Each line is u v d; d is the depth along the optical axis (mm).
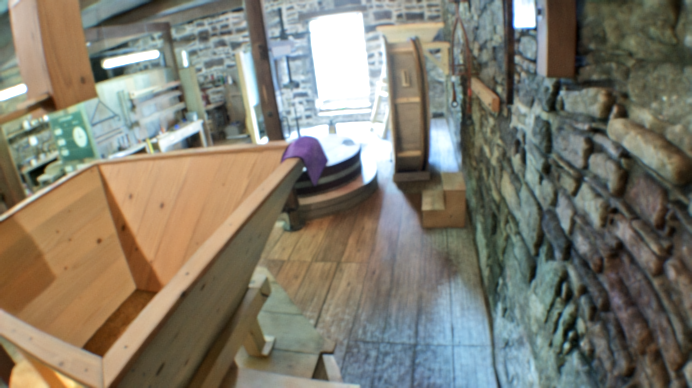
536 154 1335
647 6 464
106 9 4311
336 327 2496
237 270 991
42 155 6407
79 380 377
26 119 6199
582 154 906
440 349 2185
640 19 502
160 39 7997
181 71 6496
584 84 890
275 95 3230
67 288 1185
